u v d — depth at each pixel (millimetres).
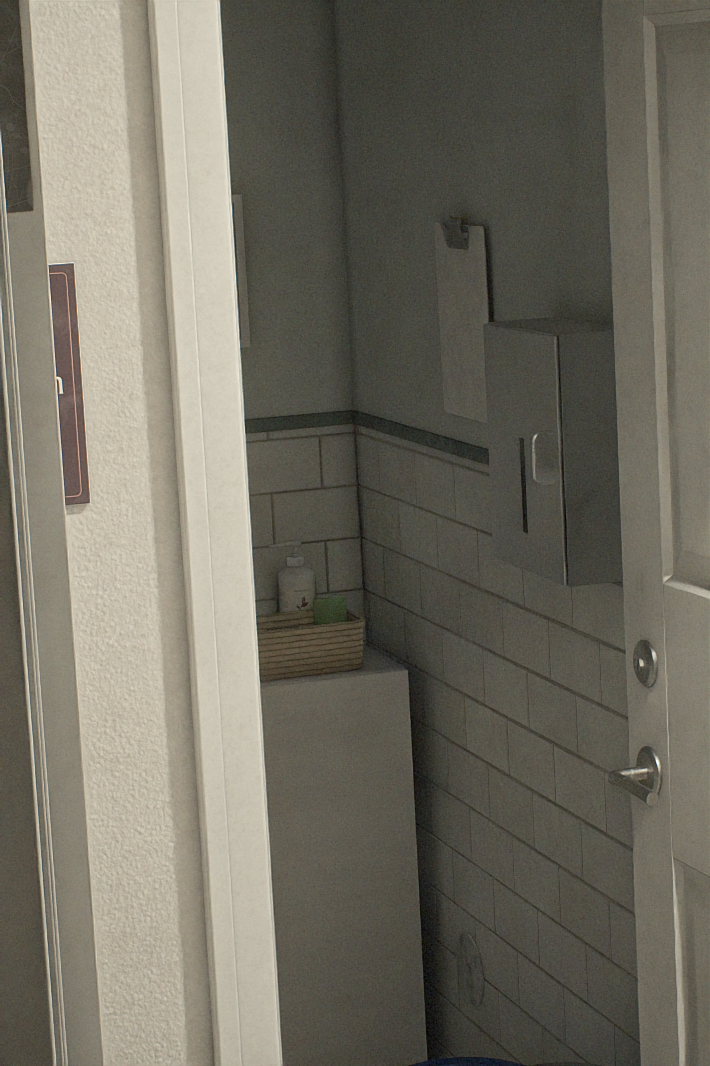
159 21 2177
